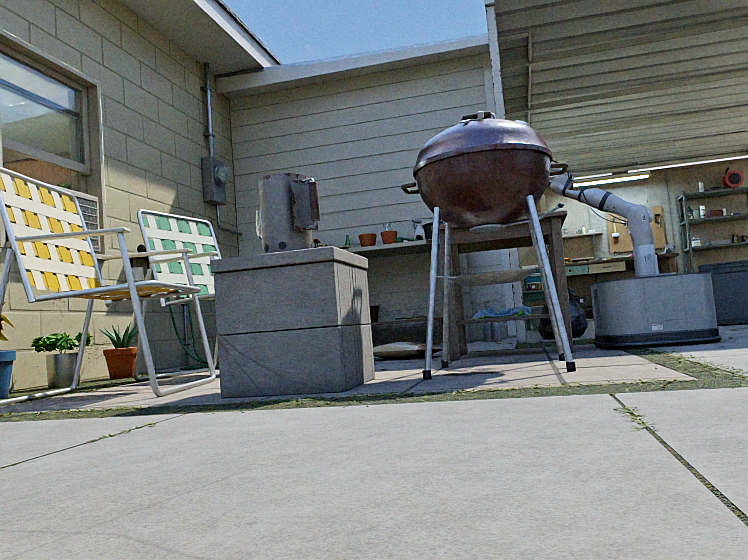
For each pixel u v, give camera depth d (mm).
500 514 552
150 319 4143
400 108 5236
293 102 5487
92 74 3796
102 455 1017
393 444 914
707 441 773
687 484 598
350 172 5315
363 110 5319
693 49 5272
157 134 4440
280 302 1797
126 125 4086
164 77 4606
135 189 4118
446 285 2322
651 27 4803
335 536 528
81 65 3708
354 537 522
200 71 5163
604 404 1136
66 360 3031
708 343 2523
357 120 5324
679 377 1463
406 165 5194
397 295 5161
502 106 3955
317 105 5425
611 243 9295
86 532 596
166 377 3176
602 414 1031
